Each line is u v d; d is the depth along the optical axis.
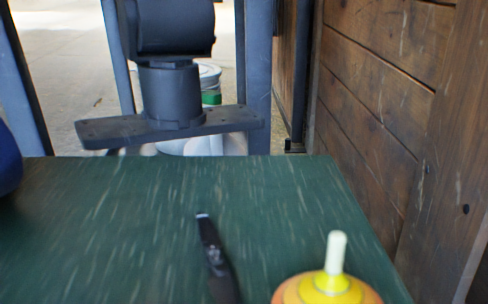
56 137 1.886
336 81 1.412
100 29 4.552
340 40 1.338
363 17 1.110
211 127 0.448
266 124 0.767
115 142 0.405
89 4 6.578
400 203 0.923
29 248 0.265
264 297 0.239
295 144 1.992
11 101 0.679
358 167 1.211
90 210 0.308
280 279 0.254
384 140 1.001
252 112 0.496
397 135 0.920
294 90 1.758
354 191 1.261
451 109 0.657
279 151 1.906
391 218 0.978
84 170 0.363
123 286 0.240
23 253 0.260
